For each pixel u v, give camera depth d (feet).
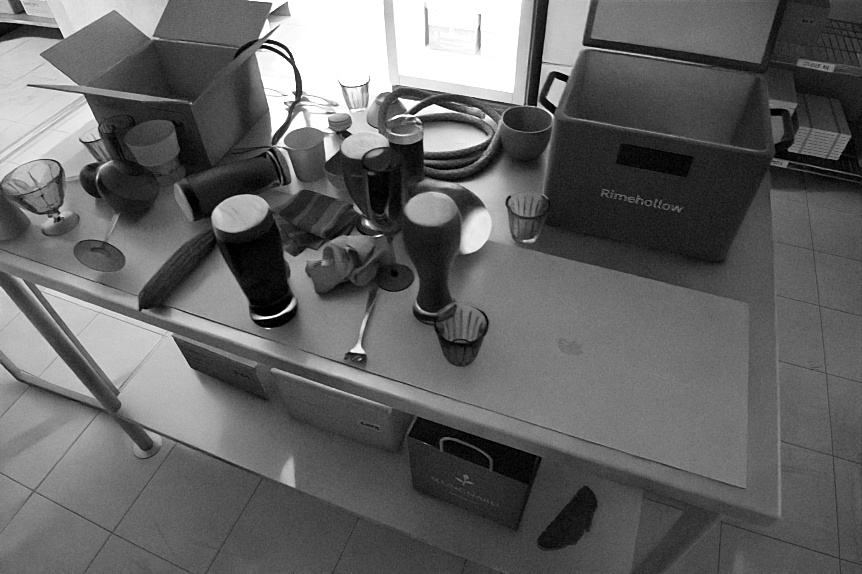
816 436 5.149
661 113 3.144
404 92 3.696
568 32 6.739
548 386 2.357
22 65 11.218
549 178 2.834
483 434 2.307
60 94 10.228
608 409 2.274
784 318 6.122
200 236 2.899
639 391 2.325
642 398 2.302
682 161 2.491
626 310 2.622
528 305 2.661
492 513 3.922
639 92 3.105
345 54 10.819
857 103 7.757
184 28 3.802
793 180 7.795
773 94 7.088
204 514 4.846
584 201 2.844
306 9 12.463
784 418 5.293
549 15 6.679
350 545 4.645
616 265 2.836
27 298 3.663
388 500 4.156
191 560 4.581
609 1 2.949
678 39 2.905
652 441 2.171
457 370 2.426
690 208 2.652
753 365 2.402
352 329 2.595
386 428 4.120
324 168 3.217
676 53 2.934
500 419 2.271
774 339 2.492
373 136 2.719
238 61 3.250
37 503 4.924
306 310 2.681
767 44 2.778
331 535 4.705
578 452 2.163
